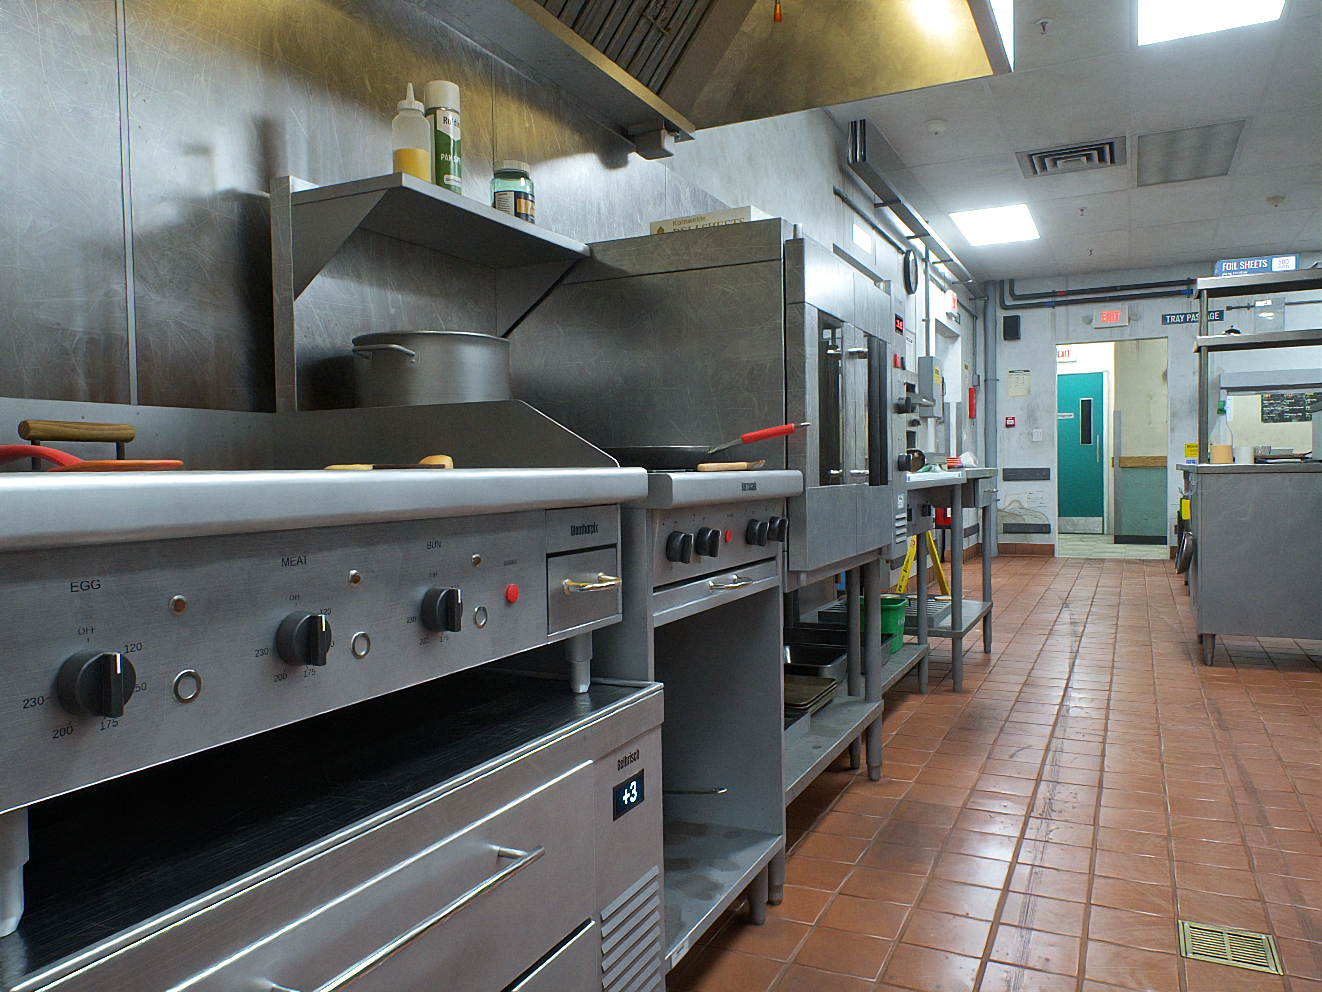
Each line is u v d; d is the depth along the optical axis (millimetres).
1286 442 10279
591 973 1205
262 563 830
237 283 1718
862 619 3739
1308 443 10196
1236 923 1937
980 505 4311
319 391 1763
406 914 900
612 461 1408
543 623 1224
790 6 2967
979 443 9855
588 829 1199
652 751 1381
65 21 1446
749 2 2994
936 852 2309
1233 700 3740
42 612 664
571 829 1163
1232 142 5627
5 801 642
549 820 1119
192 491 717
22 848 679
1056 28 4108
